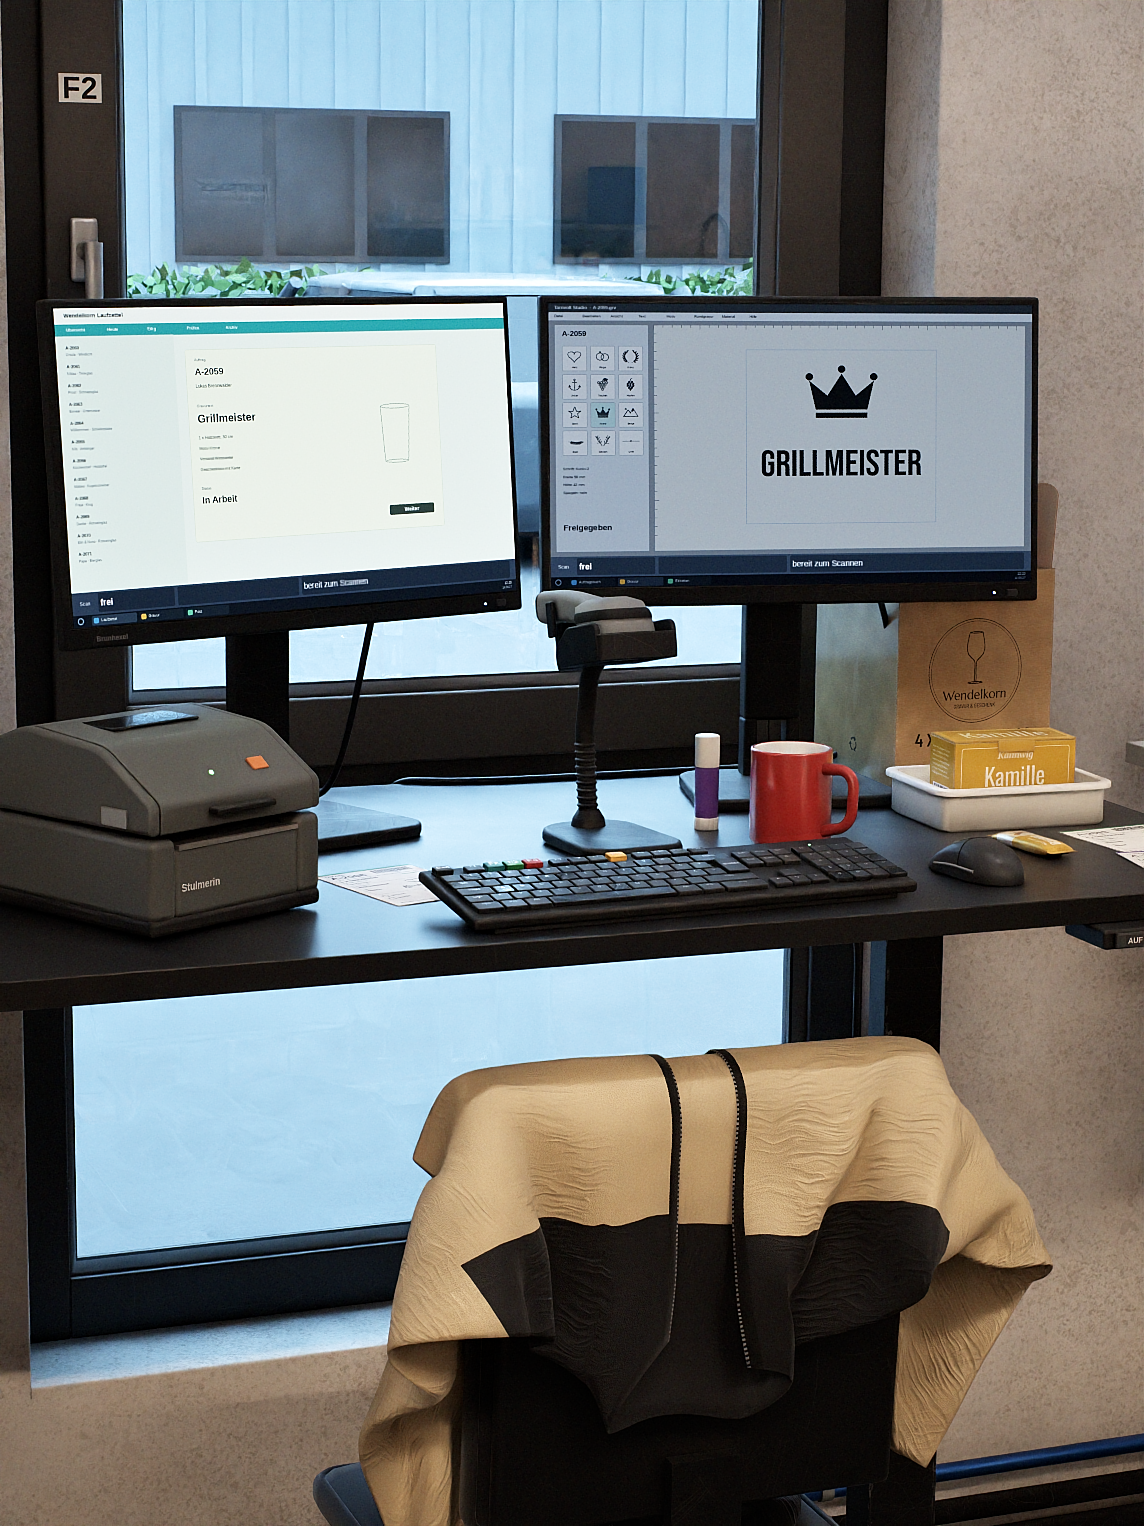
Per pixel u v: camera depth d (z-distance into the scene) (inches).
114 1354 137.11
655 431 126.43
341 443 119.47
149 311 113.62
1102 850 119.95
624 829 120.13
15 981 97.76
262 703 121.68
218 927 105.44
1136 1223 152.09
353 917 107.15
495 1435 107.91
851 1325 109.50
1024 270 141.10
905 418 128.57
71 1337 139.14
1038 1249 112.16
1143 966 149.73
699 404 126.71
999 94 139.16
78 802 104.40
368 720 138.26
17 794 106.54
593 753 120.45
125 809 102.82
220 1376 136.04
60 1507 134.38
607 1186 105.56
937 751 125.43
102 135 129.69
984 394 129.19
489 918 104.56
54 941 103.17
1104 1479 152.18
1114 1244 151.83
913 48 140.25
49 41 128.26
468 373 123.25
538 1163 104.87
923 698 132.10
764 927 106.97
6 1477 133.26
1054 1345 151.56
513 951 103.72
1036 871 115.92
